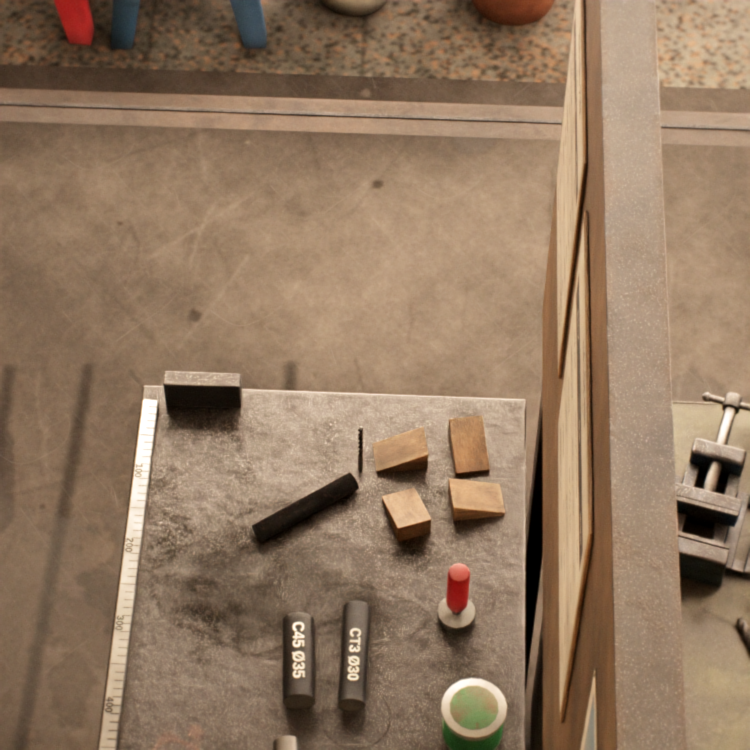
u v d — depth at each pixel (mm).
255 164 3951
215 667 2414
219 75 4076
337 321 3749
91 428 3620
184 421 2602
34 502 3537
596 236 1713
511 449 2580
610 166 1644
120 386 3669
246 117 4014
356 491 2546
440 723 2376
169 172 3940
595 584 1600
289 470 2562
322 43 4124
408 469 2560
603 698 1497
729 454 2518
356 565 2489
